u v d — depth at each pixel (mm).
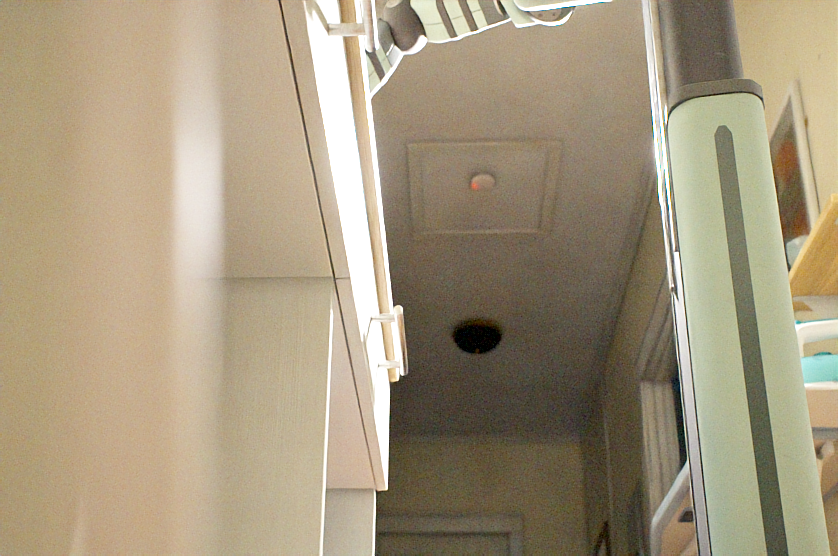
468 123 4274
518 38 3850
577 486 6958
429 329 5822
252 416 1001
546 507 6912
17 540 333
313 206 951
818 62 2512
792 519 923
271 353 1027
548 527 6858
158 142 95
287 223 975
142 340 93
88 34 95
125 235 93
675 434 4709
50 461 343
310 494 968
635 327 5030
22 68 408
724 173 1069
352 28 877
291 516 961
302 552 947
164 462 93
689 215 1069
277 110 836
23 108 400
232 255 1026
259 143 873
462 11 1683
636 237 4912
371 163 1192
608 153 4432
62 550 331
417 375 6335
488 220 4873
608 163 4492
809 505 929
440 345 5988
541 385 6430
